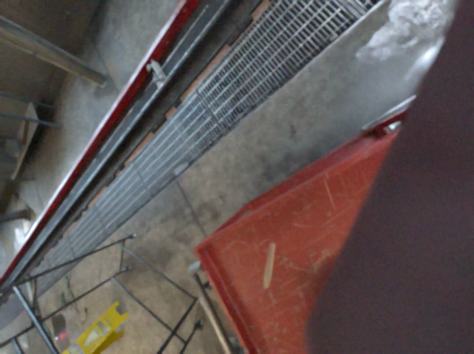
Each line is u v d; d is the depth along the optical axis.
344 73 0.845
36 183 2.798
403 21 0.742
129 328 1.763
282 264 0.307
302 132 0.943
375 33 0.786
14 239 3.475
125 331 1.798
